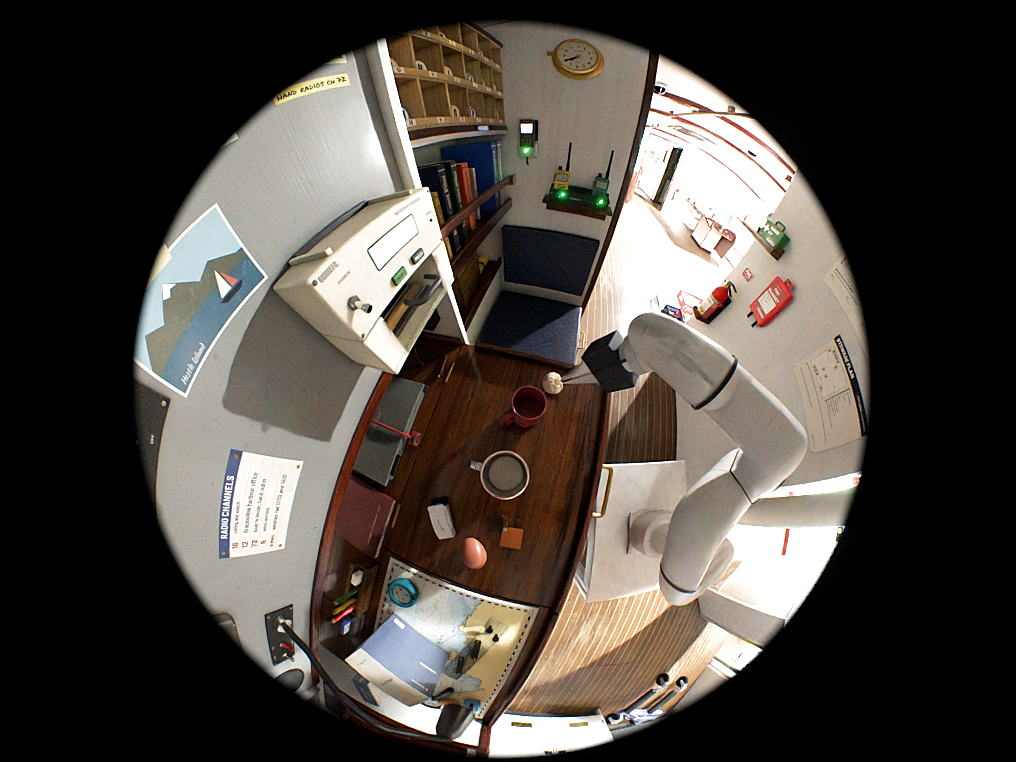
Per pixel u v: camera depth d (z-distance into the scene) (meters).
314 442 0.207
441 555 0.396
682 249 2.372
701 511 0.138
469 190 0.480
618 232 2.446
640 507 0.437
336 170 0.109
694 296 1.576
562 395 0.552
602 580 0.365
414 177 0.202
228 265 0.060
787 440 0.081
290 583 0.128
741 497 0.120
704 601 0.561
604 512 0.412
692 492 0.167
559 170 0.503
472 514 0.439
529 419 0.433
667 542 0.181
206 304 0.052
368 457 0.472
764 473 0.104
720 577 0.574
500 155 0.494
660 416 1.280
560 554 0.387
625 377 0.328
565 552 0.388
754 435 0.118
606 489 0.438
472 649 0.270
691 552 0.134
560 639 0.702
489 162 0.472
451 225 0.387
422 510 0.444
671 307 1.596
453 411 0.549
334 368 0.224
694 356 0.164
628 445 1.219
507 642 0.284
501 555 0.394
